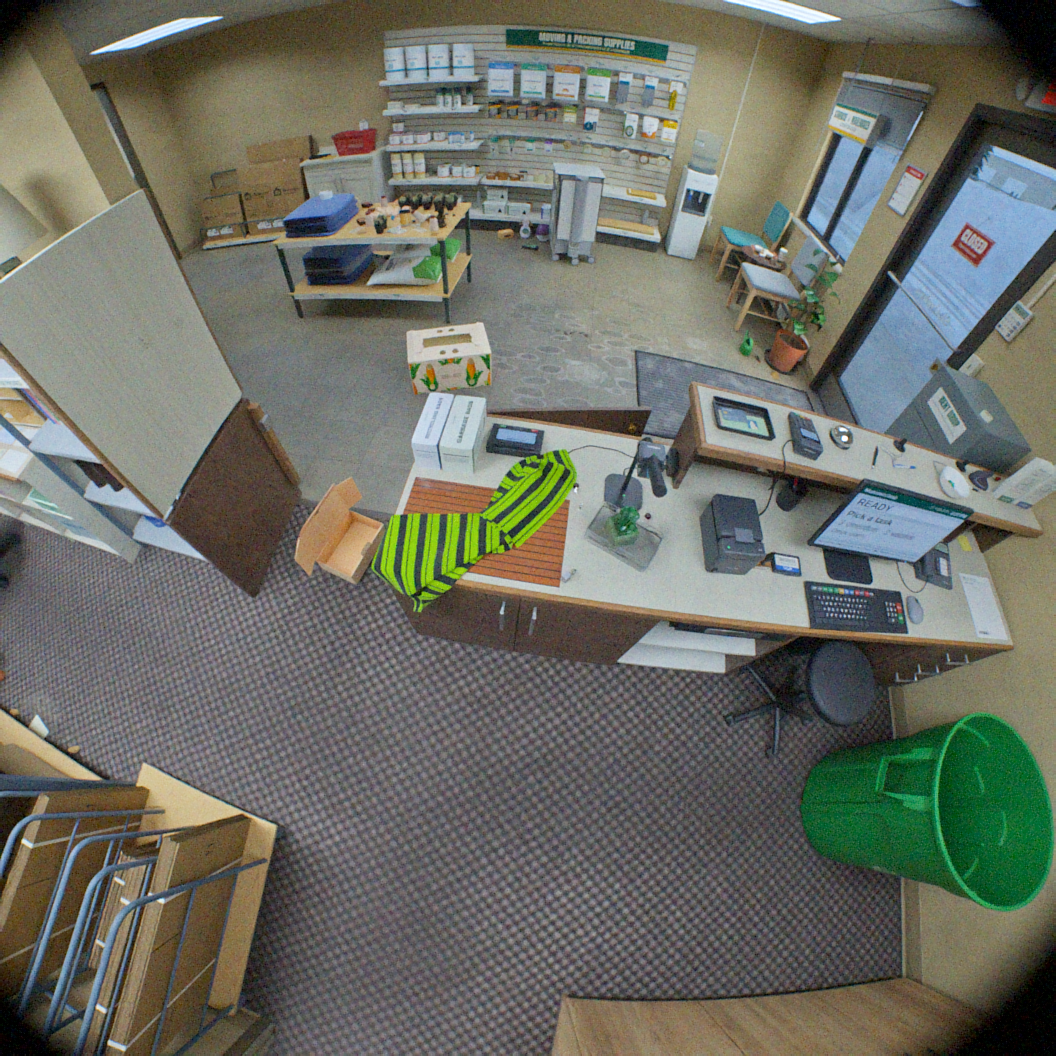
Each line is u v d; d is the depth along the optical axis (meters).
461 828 1.438
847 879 1.227
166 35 2.060
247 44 2.596
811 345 2.884
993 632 1.067
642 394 2.702
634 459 1.221
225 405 1.500
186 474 1.350
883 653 1.356
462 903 1.274
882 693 1.675
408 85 3.033
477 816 1.466
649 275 3.662
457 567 1.199
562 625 1.352
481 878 1.332
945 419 1.287
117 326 0.908
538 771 1.568
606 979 1.103
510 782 1.543
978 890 0.718
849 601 1.133
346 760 1.556
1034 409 1.038
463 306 3.217
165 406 1.183
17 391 1.144
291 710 1.648
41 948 0.562
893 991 0.851
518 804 1.496
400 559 1.211
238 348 2.982
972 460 1.198
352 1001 1.024
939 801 1.110
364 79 2.988
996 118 0.985
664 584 1.192
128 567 1.952
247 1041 0.806
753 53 2.290
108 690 1.584
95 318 0.826
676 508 1.330
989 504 1.037
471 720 1.674
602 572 1.209
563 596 1.170
